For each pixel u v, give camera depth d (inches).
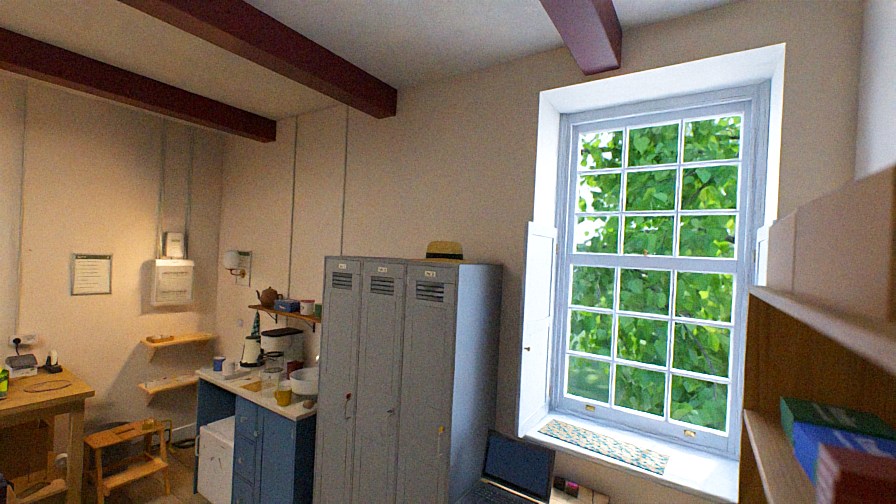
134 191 125.87
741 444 41.46
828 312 17.26
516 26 69.34
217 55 85.51
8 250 103.51
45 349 110.18
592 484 70.44
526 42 74.36
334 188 112.09
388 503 73.67
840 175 53.35
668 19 65.27
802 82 55.79
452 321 66.62
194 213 141.00
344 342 81.60
